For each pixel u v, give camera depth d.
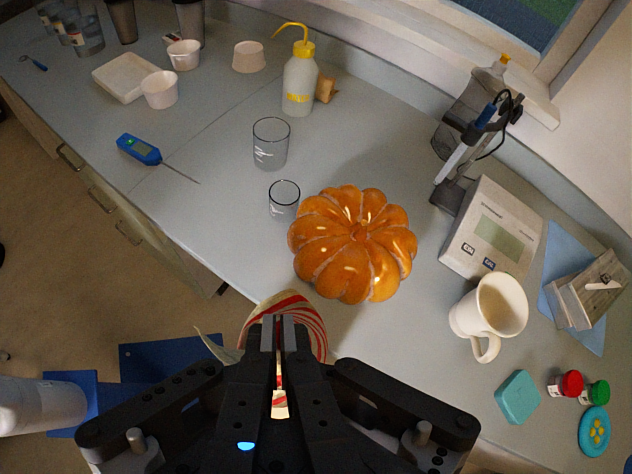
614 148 0.488
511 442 0.388
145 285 1.251
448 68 0.614
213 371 0.097
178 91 0.618
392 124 0.677
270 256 0.474
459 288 0.507
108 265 1.252
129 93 0.559
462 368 0.440
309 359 0.112
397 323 0.459
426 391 0.415
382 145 0.636
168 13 0.812
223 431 0.067
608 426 0.396
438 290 0.498
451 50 0.518
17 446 0.755
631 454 0.385
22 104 0.972
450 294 0.499
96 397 0.433
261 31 0.775
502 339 0.475
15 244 1.165
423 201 0.583
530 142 0.625
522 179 0.689
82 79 0.601
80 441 0.056
